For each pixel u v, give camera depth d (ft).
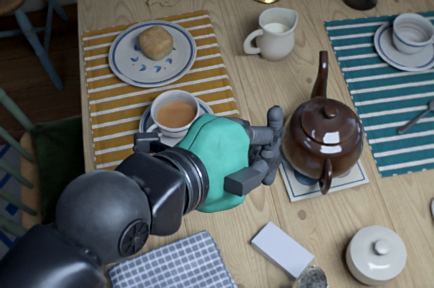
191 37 3.437
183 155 1.398
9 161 5.861
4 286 1.030
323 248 2.706
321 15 3.629
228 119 1.528
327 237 2.739
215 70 3.353
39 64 6.677
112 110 3.195
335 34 3.518
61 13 6.882
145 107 3.203
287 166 2.938
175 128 2.949
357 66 3.362
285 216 2.809
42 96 6.389
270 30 3.333
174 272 2.427
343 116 2.615
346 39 3.492
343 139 2.574
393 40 3.331
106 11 3.681
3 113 6.259
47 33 6.253
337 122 2.593
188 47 3.409
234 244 2.728
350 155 2.621
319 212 2.818
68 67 6.636
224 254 2.699
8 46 6.868
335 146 2.592
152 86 3.221
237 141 1.478
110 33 3.550
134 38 3.479
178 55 3.393
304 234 2.751
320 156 2.597
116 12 3.673
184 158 1.387
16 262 1.065
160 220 1.269
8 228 3.307
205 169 1.420
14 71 6.623
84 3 3.734
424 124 3.110
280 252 2.629
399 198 2.854
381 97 3.223
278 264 2.611
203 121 1.493
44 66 6.085
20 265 1.058
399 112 3.160
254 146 1.886
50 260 1.072
